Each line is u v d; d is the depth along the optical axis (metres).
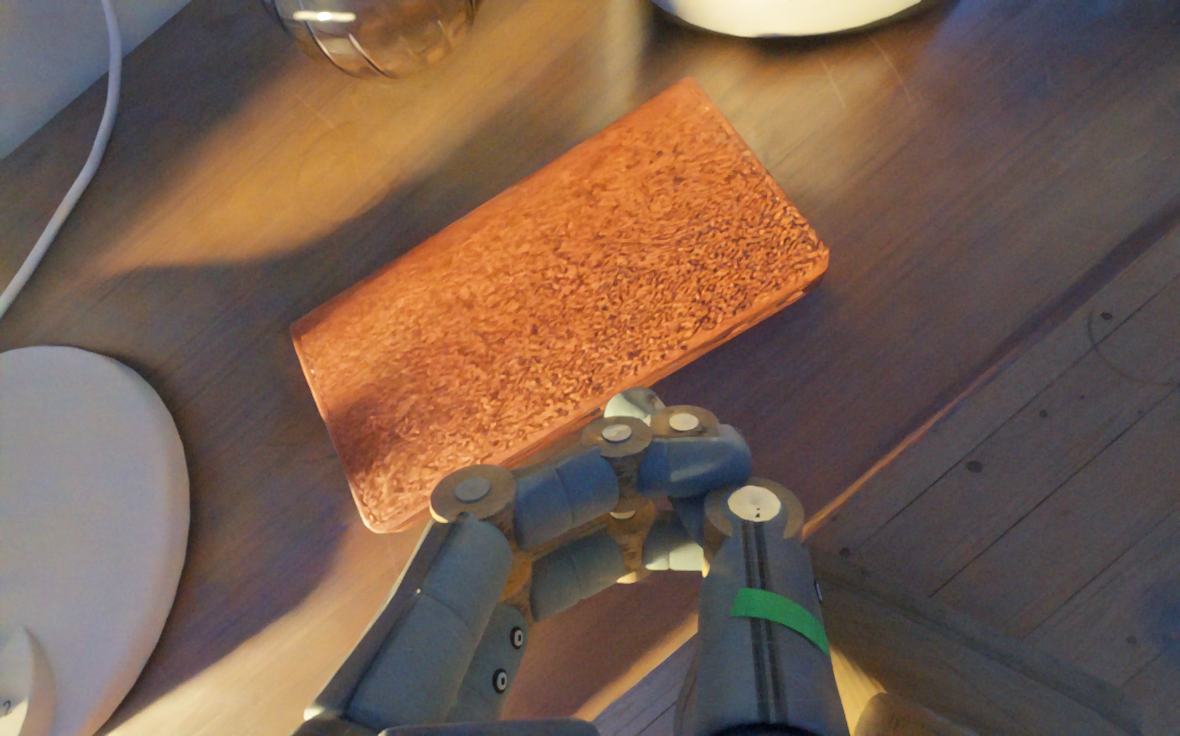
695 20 0.228
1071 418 0.908
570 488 0.098
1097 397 0.907
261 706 0.206
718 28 0.226
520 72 0.255
